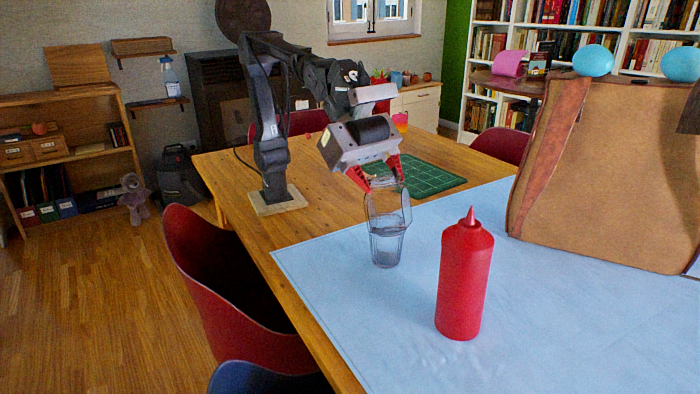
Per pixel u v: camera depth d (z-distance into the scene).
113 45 2.388
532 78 2.616
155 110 2.792
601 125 0.772
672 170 0.746
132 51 2.432
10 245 2.387
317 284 0.827
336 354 0.669
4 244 2.363
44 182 2.385
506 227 0.952
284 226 1.038
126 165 2.798
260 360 0.910
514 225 0.905
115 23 2.494
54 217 2.451
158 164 2.692
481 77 2.714
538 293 0.790
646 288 0.797
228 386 0.629
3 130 2.302
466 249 0.605
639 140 0.752
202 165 1.420
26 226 2.389
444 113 4.229
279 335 0.872
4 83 2.317
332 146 0.703
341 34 3.443
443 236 0.638
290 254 0.924
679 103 0.704
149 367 1.583
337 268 0.873
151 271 2.131
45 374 1.568
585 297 0.777
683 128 0.711
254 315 1.192
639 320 0.722
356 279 0.839
